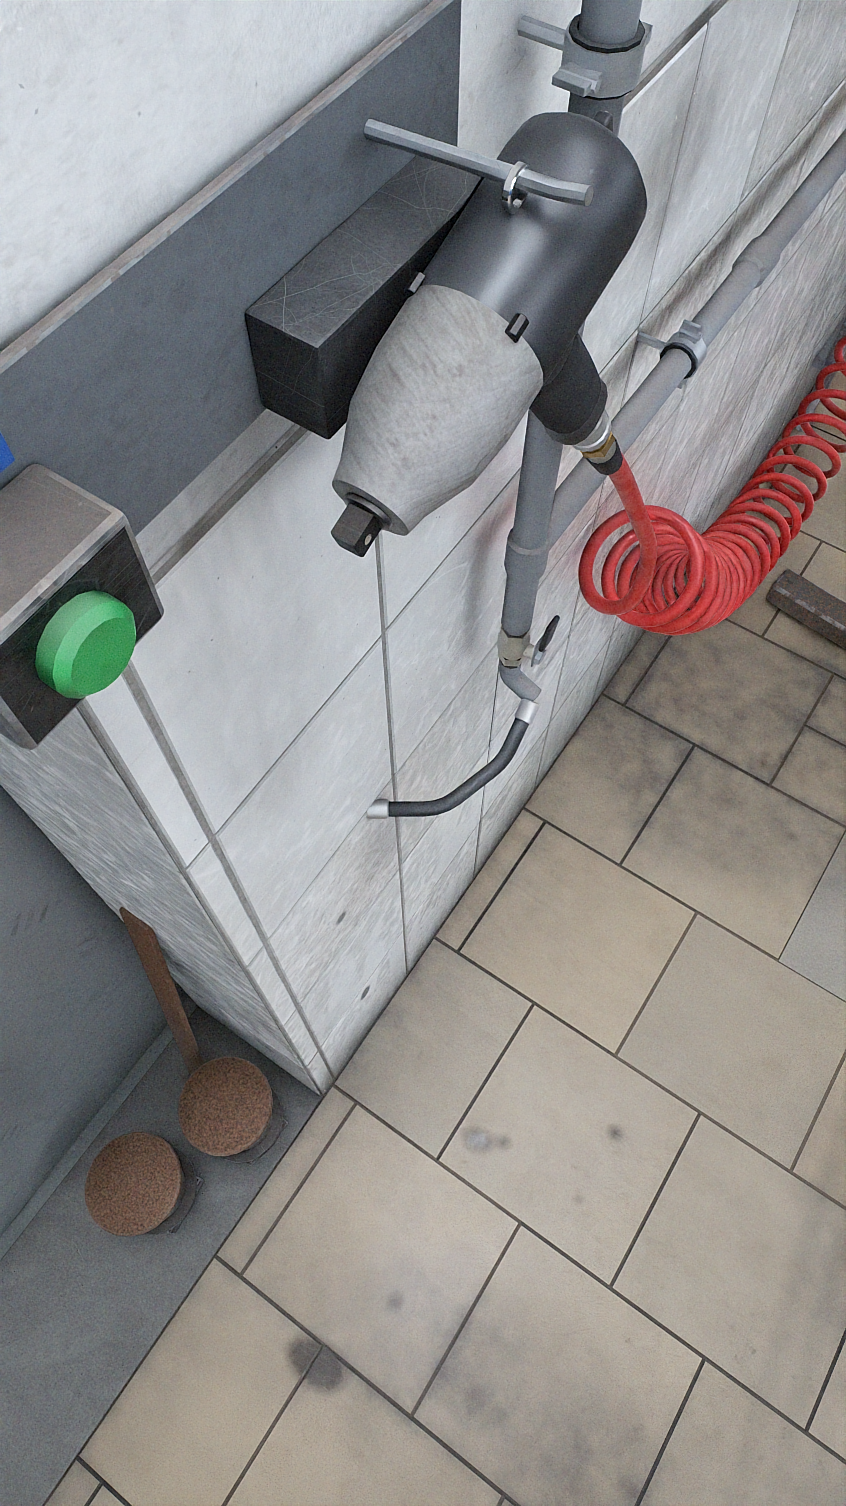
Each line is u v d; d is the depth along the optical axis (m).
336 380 0.409
